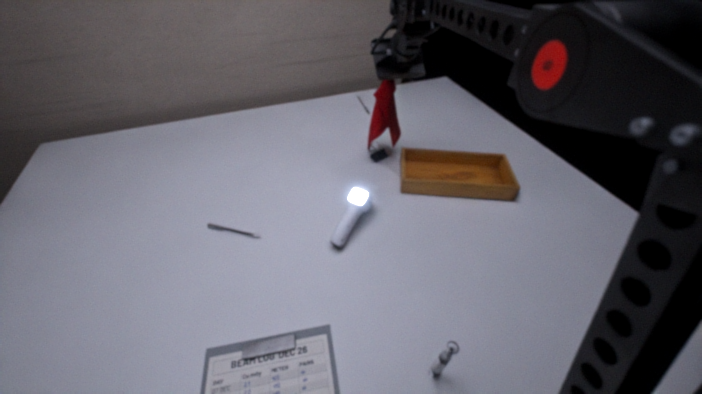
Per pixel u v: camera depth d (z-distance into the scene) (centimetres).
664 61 12.8
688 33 16.2
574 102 17.5
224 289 60.9
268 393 47.6
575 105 17.4
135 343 53.4
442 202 78.7
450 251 67.6
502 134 101.8
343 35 112.9
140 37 91.9
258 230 71.8
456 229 72.2
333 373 49.8
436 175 84.8
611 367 19.5
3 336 54.2
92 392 48.0
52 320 56.3
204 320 56.3
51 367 50.6
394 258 66.3
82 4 82.5
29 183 83.5
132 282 61.9
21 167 105.1
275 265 64.9
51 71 90.0
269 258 66.2
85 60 91.0
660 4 16.7
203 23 95.1
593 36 16.0
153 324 55.8
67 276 62.9
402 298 59.6
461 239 70.0
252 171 87.5
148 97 104.1
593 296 60.0
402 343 53.5
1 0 76.7
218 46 100.9
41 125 98.6
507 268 64.5
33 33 83.0
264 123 106.5
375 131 81.3
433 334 54.6
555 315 57.2
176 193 80.8
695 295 15.8
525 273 63.7
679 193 14.8
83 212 75.8
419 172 85.7
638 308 17.4
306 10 102.8
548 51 19.1
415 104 116.7
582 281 62.4
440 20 40.5
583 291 60.7
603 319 19.7
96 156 92.4
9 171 104.7
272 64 111.1
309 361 50.9
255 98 117.6
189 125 105.4
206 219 74.2
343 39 113.9
